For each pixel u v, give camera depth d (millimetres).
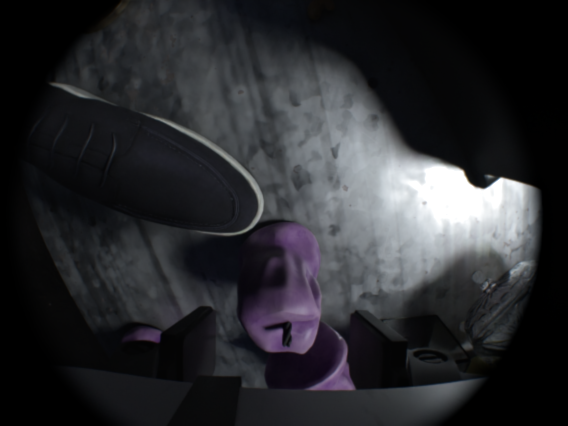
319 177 242
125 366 52
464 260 256
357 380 88
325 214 253
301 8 197
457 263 257
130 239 280
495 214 237
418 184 236
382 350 67
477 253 252
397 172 234
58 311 1377
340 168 238
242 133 235
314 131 230
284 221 259
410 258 260
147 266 289
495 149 173
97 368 57
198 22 207
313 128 229
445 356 58
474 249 251
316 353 238
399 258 261
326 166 238
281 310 153
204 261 280
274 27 204
